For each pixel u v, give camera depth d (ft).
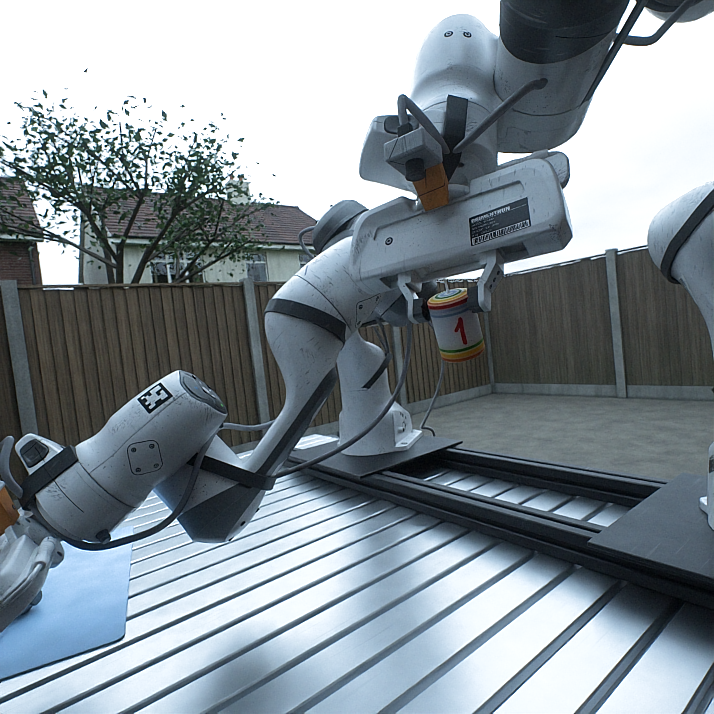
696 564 1.454
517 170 1.231
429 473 3.157
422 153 1.174
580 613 1.511
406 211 1.407
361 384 3.246
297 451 3.586
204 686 1.369
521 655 1.352
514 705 1.179
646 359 17.945
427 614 1.596
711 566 1.434
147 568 2.189
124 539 1.509
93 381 12.761
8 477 1.366
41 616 1.850
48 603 1.948
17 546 1.292
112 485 1.407
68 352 12.403
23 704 1.378
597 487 2.411
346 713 1.213
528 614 1.535
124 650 1.583
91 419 12.685
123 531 2.687
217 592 1.898
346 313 1.857
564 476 2.527
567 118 1.410
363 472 2.836
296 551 2.193
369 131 1.331
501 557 1.926
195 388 1.550
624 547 1.605
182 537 2.518
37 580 1.234
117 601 1.902
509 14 1.192
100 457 1.419
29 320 11.917
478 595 1.674
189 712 1.275
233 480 1.704
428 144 1.158
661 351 17.490
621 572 1.666
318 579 1.915
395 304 2.191
